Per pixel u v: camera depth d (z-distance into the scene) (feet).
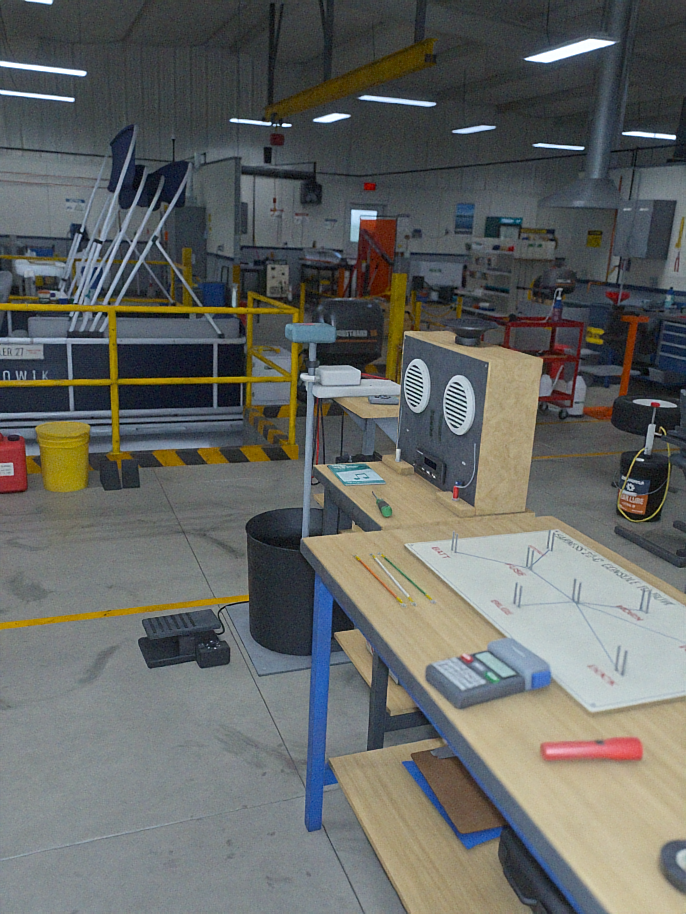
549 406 26.569
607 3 33.482
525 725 4.424
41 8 41.710
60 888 6.790
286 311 18.175
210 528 14.682
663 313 27.822
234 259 37.883
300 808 7.817
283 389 23.680
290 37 46.768
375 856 7.280
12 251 49.510
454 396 7.969
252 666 10.229
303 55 51.128
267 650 10.547
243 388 23.433
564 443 21.952
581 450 21.324
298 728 9.032
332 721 9.189
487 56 45.259
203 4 40.418
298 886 6.915
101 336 21.404
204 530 14.574
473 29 36.637
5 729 8.786
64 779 8.063
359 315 27.279
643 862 3.514
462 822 6.637
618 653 4.920
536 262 49.059
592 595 5.969
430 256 60.875
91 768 8.236
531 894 5.896
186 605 11.736
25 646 10.447
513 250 49.536
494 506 7.849
